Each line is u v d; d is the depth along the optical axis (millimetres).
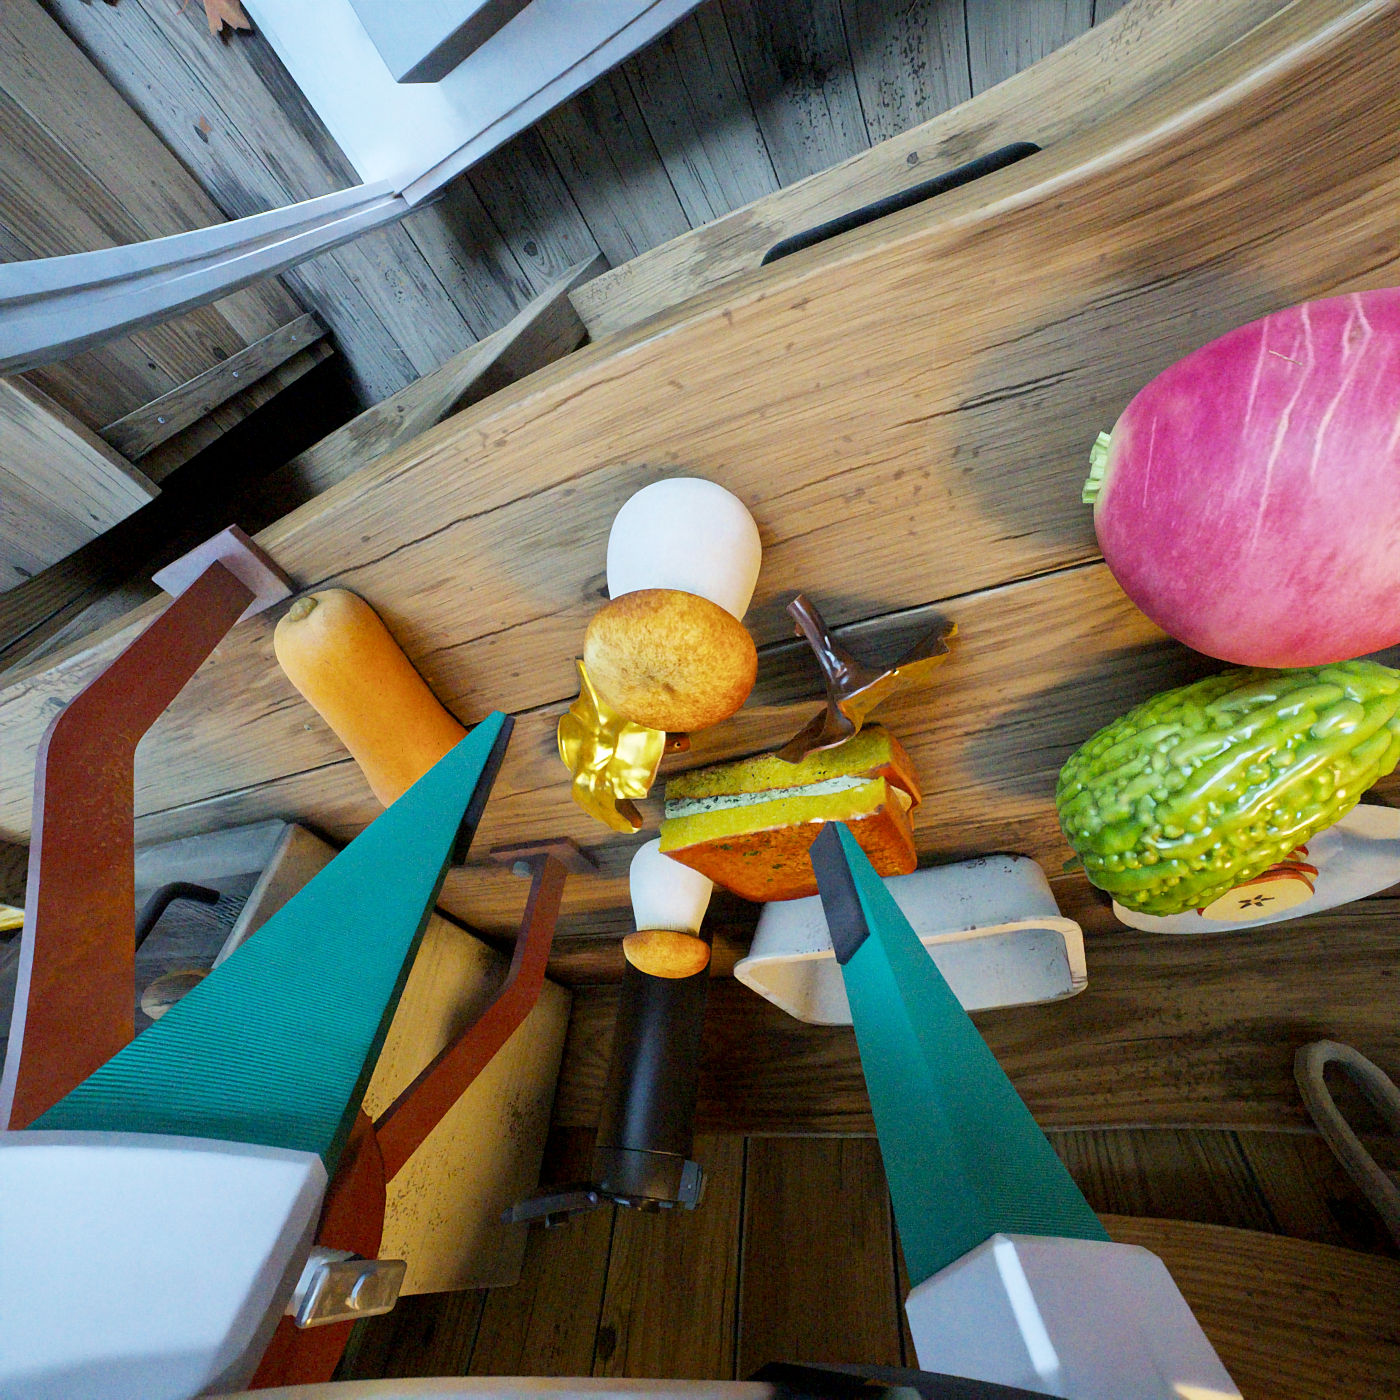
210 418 772
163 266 456
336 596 261
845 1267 477
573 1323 526
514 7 585
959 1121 79
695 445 219
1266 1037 408
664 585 191
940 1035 92
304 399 1095
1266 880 359
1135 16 535
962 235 162
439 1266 436
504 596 277
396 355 1031
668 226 868
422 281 937
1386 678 211
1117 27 539
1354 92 138
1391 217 152
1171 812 238
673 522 200
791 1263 494
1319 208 151
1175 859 243
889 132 761
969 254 166
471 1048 331
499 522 248
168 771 426
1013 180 162
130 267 434
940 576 252
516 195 844
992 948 508
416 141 688
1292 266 159
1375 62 135
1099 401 193
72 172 696
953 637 275
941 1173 75
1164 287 166
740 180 817
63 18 762
